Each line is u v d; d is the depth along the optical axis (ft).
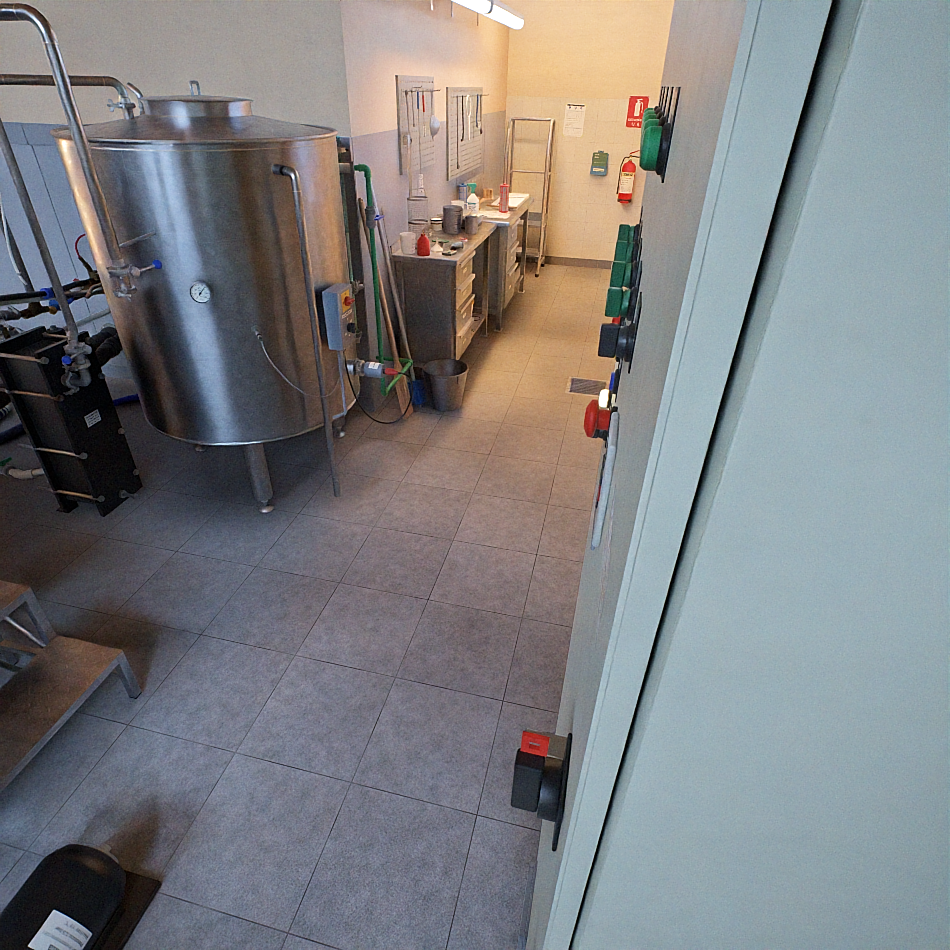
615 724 0.979
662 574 0.789
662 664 0.822
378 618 7.830
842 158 0.462
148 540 9.044
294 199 7.103
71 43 10.080
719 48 0.606
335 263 8.566
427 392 13.535
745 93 0.496
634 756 0.951
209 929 4.941
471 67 15.988
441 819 5.715
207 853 5.423
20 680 6.071
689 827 0.996
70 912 4.435
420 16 11.983
